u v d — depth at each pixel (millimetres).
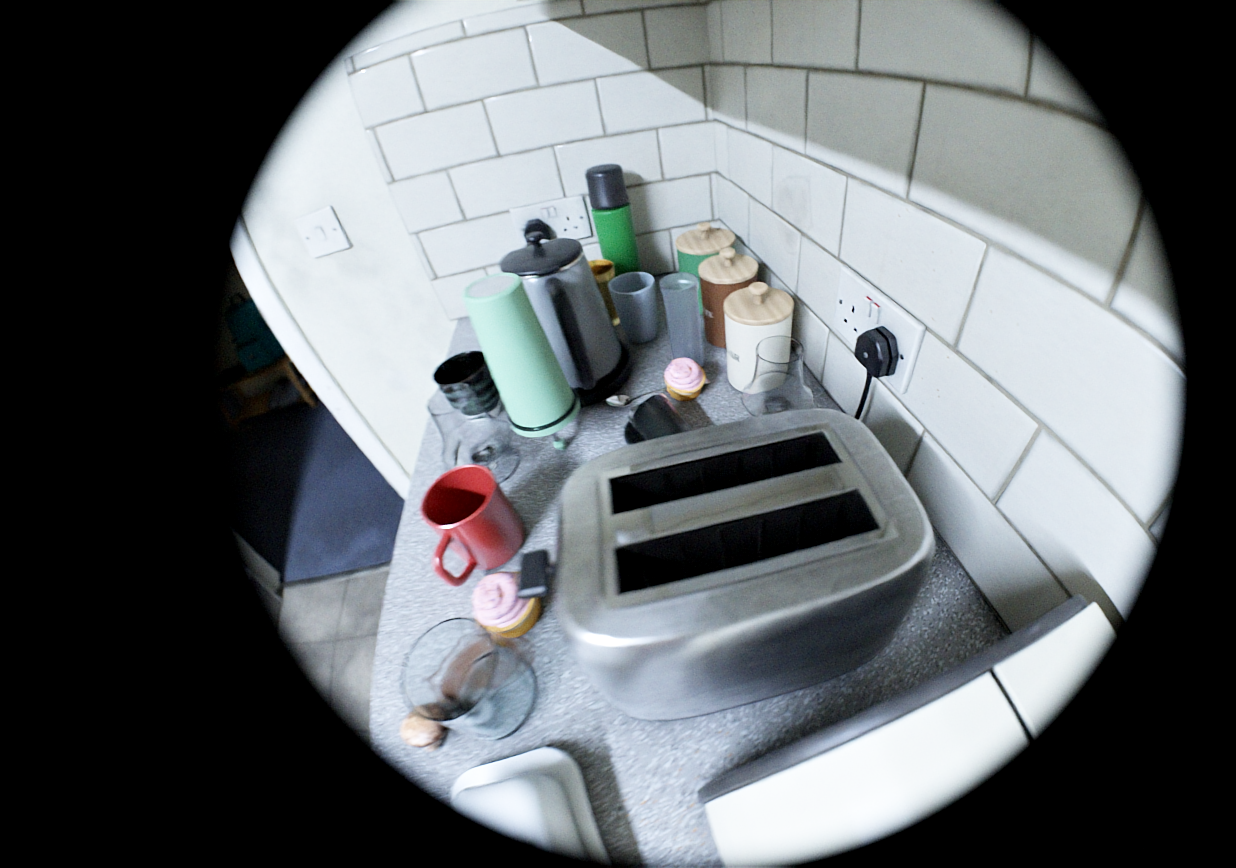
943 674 201
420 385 986
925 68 303
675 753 320
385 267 802
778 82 530
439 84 643
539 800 256
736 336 588
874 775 184
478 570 461
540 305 563
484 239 828
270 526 1585
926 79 308
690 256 758
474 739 330
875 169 402
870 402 523
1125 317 213
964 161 298
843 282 499
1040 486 301
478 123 701
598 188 742
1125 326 214
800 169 544
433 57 614
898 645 368
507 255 582
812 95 466
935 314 377
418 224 771
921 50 299
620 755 321
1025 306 282
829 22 393
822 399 625
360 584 1384
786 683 314
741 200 779
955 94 285
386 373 940
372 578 1402
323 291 787
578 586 250
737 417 611
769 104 572
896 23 312
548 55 666
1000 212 282
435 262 825
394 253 792
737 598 237
